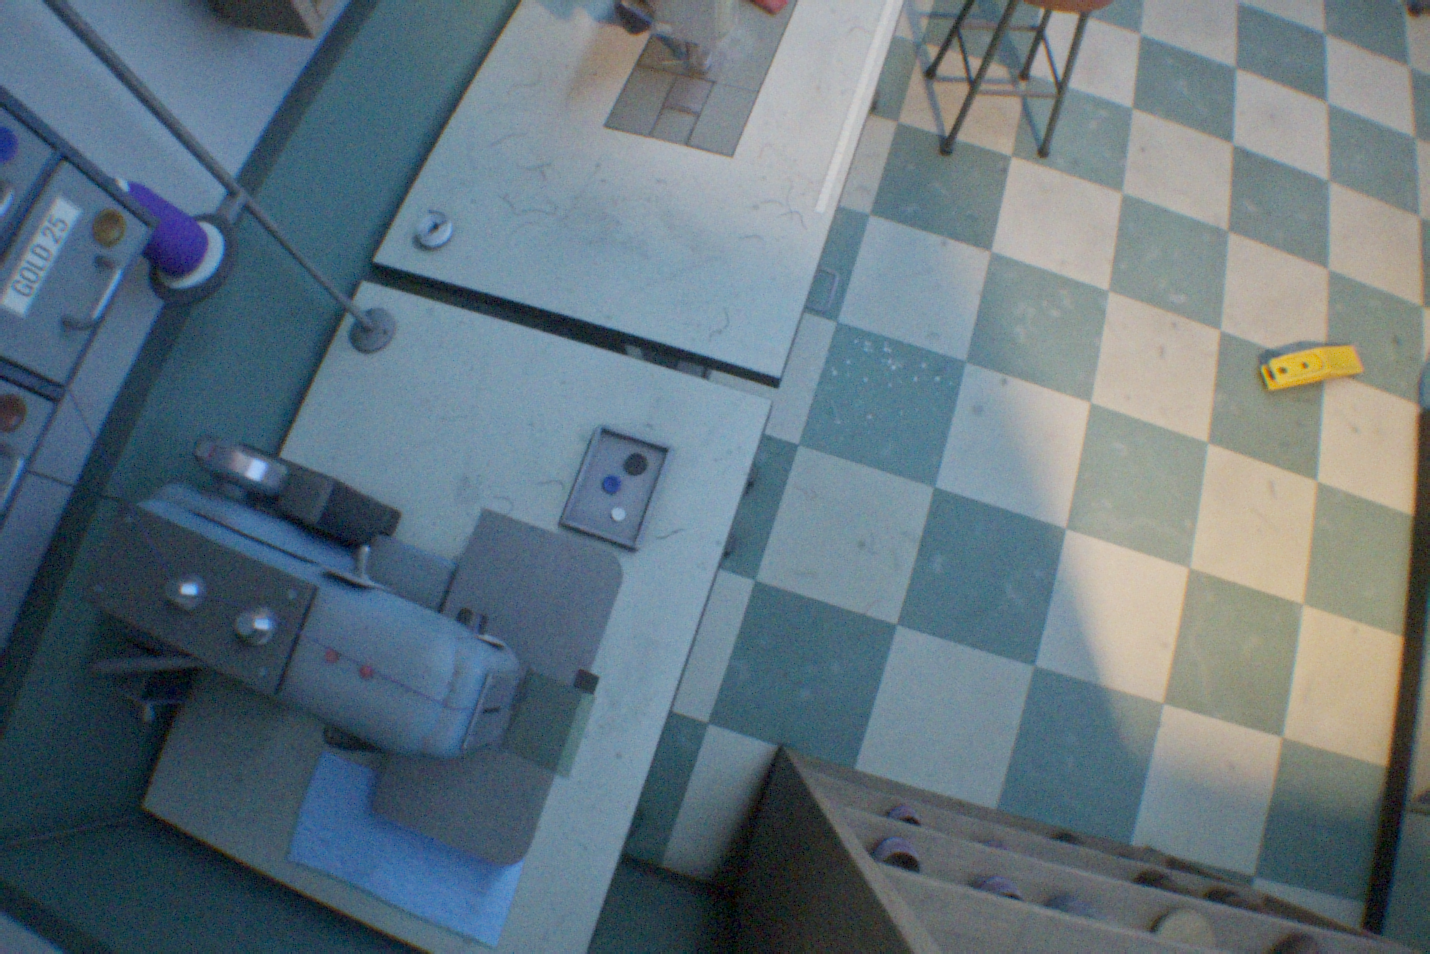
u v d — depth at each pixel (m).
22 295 0.380
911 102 1.916
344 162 0.843
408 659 0.517
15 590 0.564
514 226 0.958
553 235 0.953
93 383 0.596
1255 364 1.709
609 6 1.062
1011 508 1.623
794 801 0.991
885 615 1.567
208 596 0.513
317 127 0.777
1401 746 1.431
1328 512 1.607
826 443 1.667
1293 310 1.748
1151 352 1.718
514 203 0.968
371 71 0.829
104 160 0.539
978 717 1.507
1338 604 1.548
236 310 0.751
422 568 0.812
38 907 0.530
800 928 0.638
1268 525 1.601
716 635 1.561
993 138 1.884
